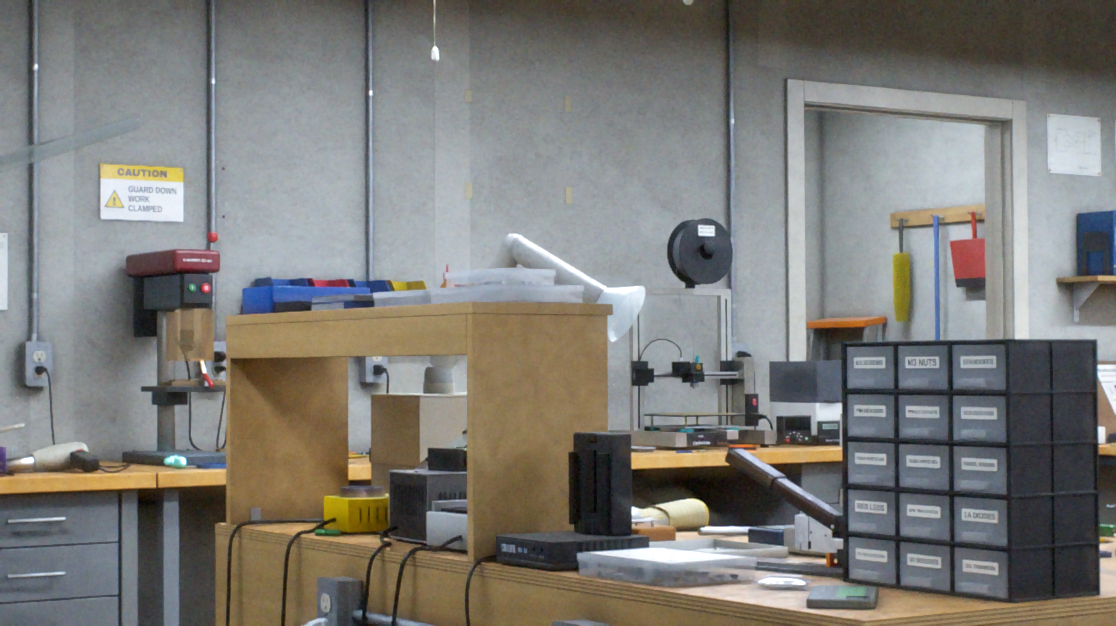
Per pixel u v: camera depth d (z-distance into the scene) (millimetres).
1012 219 7347
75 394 5428
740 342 6661
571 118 6318
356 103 5909
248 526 3682
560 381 3076
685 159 6556
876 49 7016
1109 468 7602
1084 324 7547
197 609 5604
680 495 6514
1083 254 7489
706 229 6151
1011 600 2431
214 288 5631
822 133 10287
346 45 5896
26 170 5370
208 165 5652
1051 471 2476
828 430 6251
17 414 5341
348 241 5885
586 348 3103
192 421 5609
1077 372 2505
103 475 4761
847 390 2679
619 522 2923
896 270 9713
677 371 6087
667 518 3508
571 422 3085
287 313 3514
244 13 5722
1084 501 2506
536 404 3051
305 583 3447
